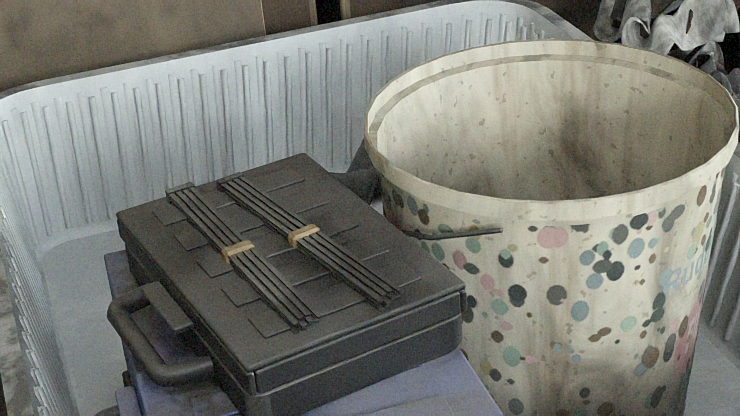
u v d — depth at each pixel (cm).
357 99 140.7
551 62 103.4
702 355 109.6
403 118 99.6
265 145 138.9
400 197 88.0
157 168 135.8
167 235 85.4
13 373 86.6
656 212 83.1
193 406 76.9
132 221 87.4
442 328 78.3
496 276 85.5
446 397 76.2
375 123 95.2
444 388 77.0
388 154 97.4
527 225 82.3
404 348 77.4
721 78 141.4
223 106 135.9
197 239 84.3
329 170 142.3
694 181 83.0
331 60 137.9
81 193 133.9
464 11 141.3
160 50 138.8
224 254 81.1
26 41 134.6
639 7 134.8
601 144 105.0
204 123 135.6
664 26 134.5
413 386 77.4
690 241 87.1
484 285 86.2
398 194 88.1
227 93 135.2
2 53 134.4
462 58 102.7
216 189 90.5
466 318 88.8
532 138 106.4
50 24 134.6
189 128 135.5
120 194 135.3
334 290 77.8
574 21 156.9
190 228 86.0
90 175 133.6
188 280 80.3
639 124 102.2
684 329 92.0
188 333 80.9
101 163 133.2
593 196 107.3
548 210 80.7
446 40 141.6
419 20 140.1
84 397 110.7
